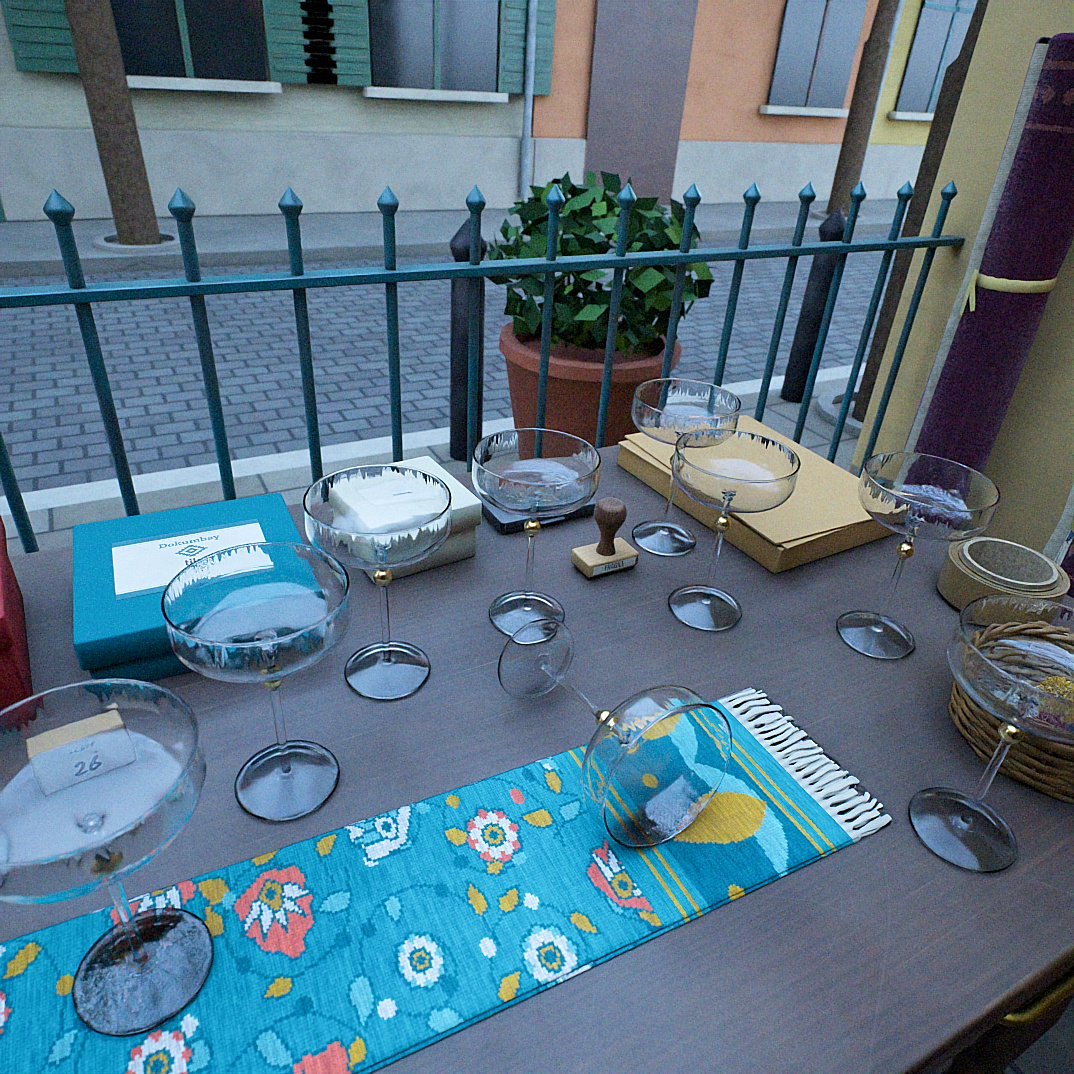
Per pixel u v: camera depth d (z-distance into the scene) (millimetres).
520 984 430
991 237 1138
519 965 439
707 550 837
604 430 1155
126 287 765
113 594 623
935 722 632
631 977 441
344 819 519
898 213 1233
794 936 468
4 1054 387
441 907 467
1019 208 1088
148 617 601
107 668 595
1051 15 1141
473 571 777
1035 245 1093
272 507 753
